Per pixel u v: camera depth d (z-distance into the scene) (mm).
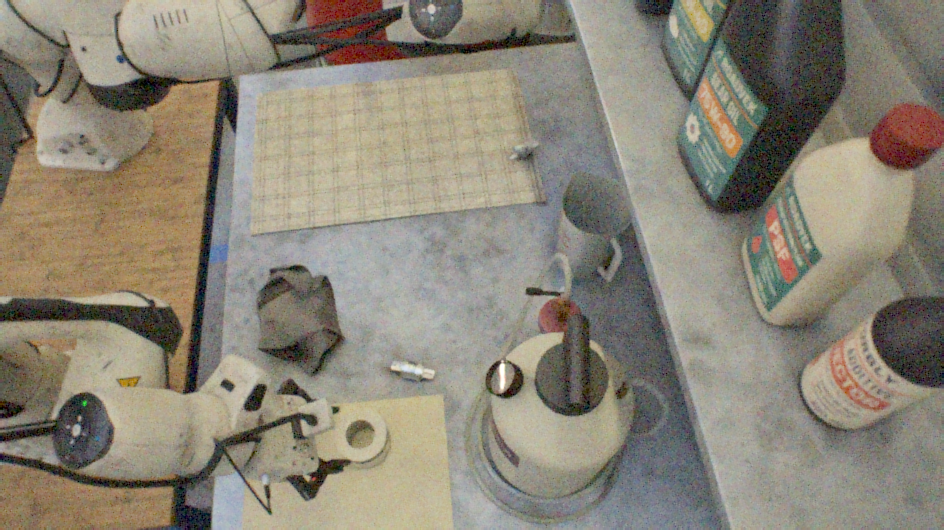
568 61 1320
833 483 450
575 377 626
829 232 411
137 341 654
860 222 394
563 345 698
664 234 554
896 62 549
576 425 695
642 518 885
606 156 1197
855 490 448
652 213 565
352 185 1169
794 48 426
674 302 522
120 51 736
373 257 1097
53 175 1213
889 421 471
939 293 531
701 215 563
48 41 780
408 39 831
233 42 740
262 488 911
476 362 1002
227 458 660
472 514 891
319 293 1042
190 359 1038
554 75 1301
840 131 632
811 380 463
